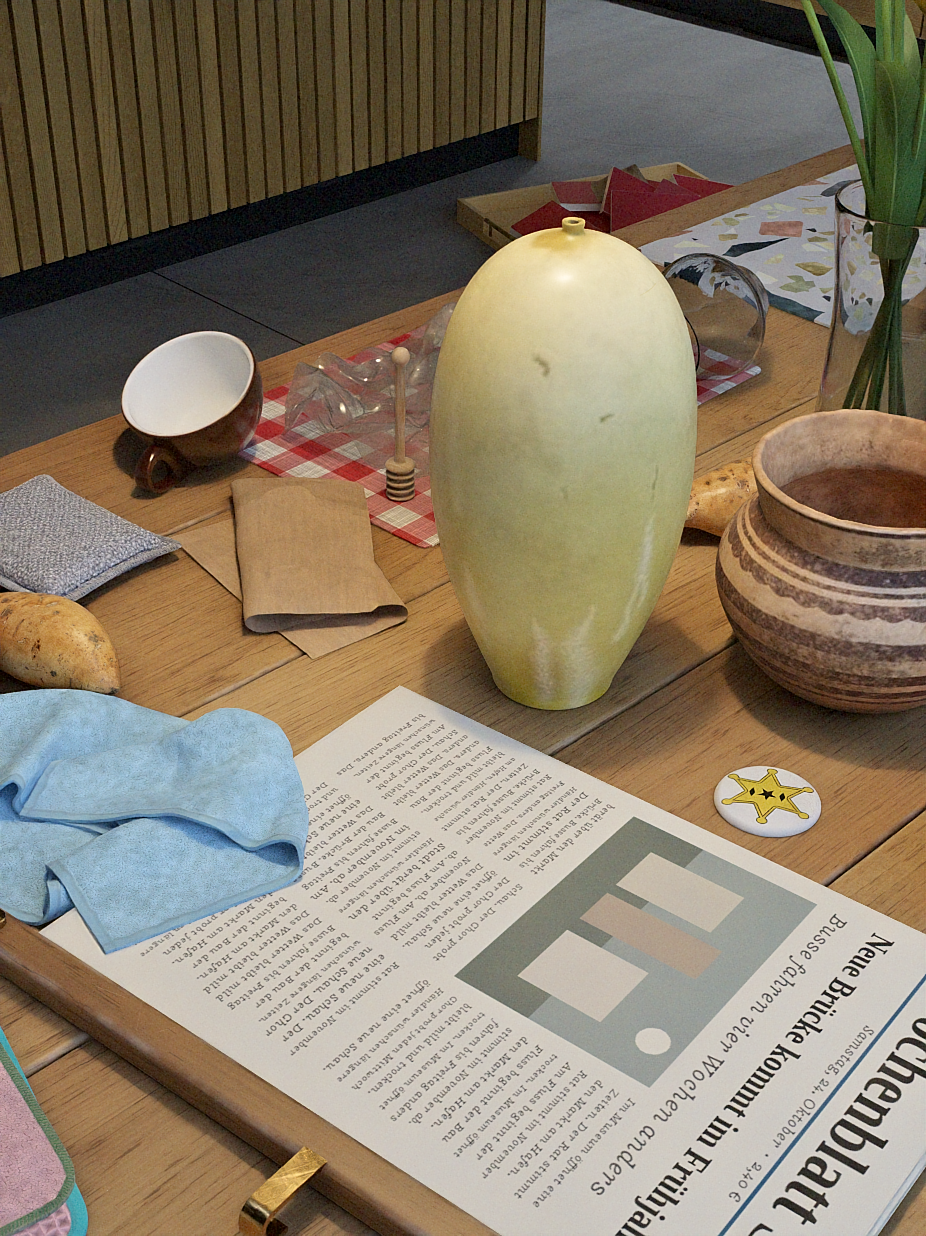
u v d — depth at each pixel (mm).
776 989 813
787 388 1364
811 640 939
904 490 1045
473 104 3832
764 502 958
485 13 3747
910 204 1140
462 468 903
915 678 942
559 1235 695
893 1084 766
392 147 3714
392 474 1194
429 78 3709
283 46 3406
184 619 1082
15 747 944
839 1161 729
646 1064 772
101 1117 757
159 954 822
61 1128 752
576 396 863
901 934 847
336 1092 753
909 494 1046
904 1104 756
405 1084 758
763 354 1415
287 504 1160
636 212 3499
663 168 3890
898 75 1058
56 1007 800
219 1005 795
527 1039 782
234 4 3300
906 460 1019
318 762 949
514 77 3887
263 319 3290
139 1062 772
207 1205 720
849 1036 789
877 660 932
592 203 3567
